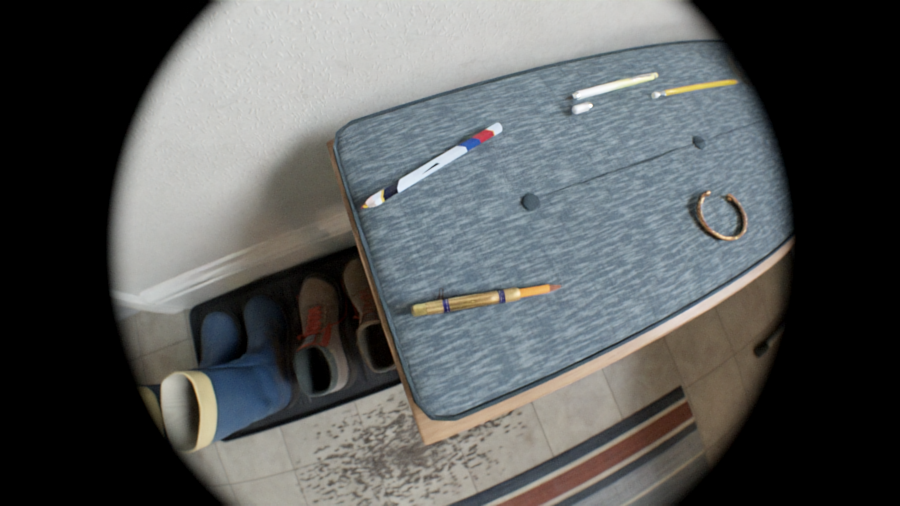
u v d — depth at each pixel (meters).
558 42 0.397
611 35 0.413
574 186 0.310
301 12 0.244
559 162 0.313
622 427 0.681
